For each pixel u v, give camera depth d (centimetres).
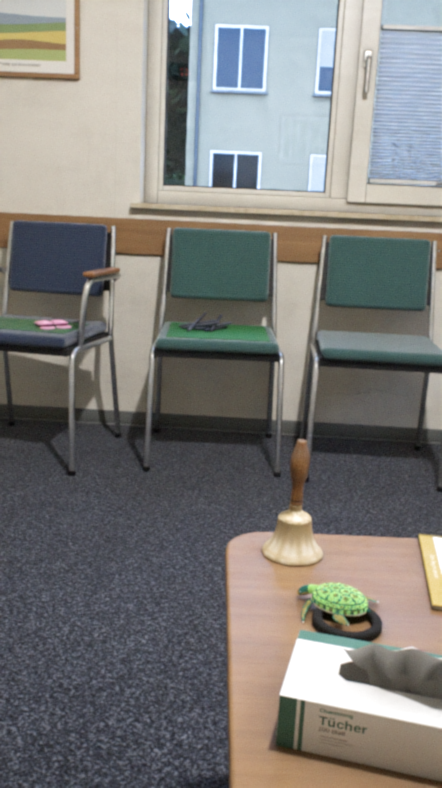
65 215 303.5
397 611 88.7
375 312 307.1
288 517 100.3
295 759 63.9
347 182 307.6
